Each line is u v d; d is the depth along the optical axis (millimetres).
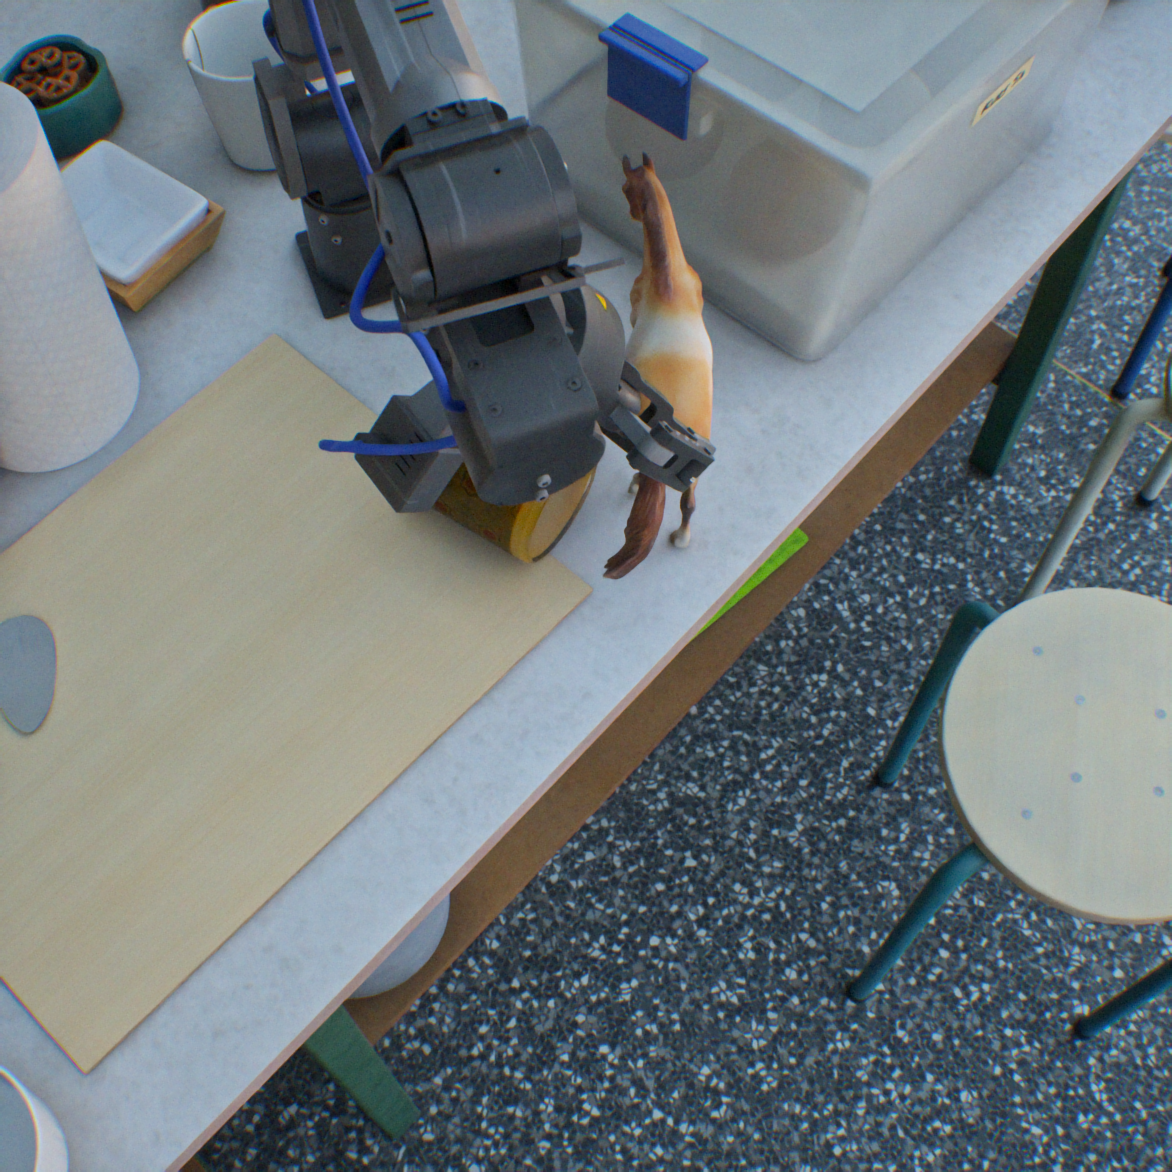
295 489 906
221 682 842
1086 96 1089
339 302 976
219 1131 1453
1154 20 1138
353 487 907
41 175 755
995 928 1561
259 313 979
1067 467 1851
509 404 583
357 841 800
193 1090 733
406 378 952
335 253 945
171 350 964
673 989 1531
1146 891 1111
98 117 1044
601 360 686
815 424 935
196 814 803
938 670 1370
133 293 943
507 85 1086
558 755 826
